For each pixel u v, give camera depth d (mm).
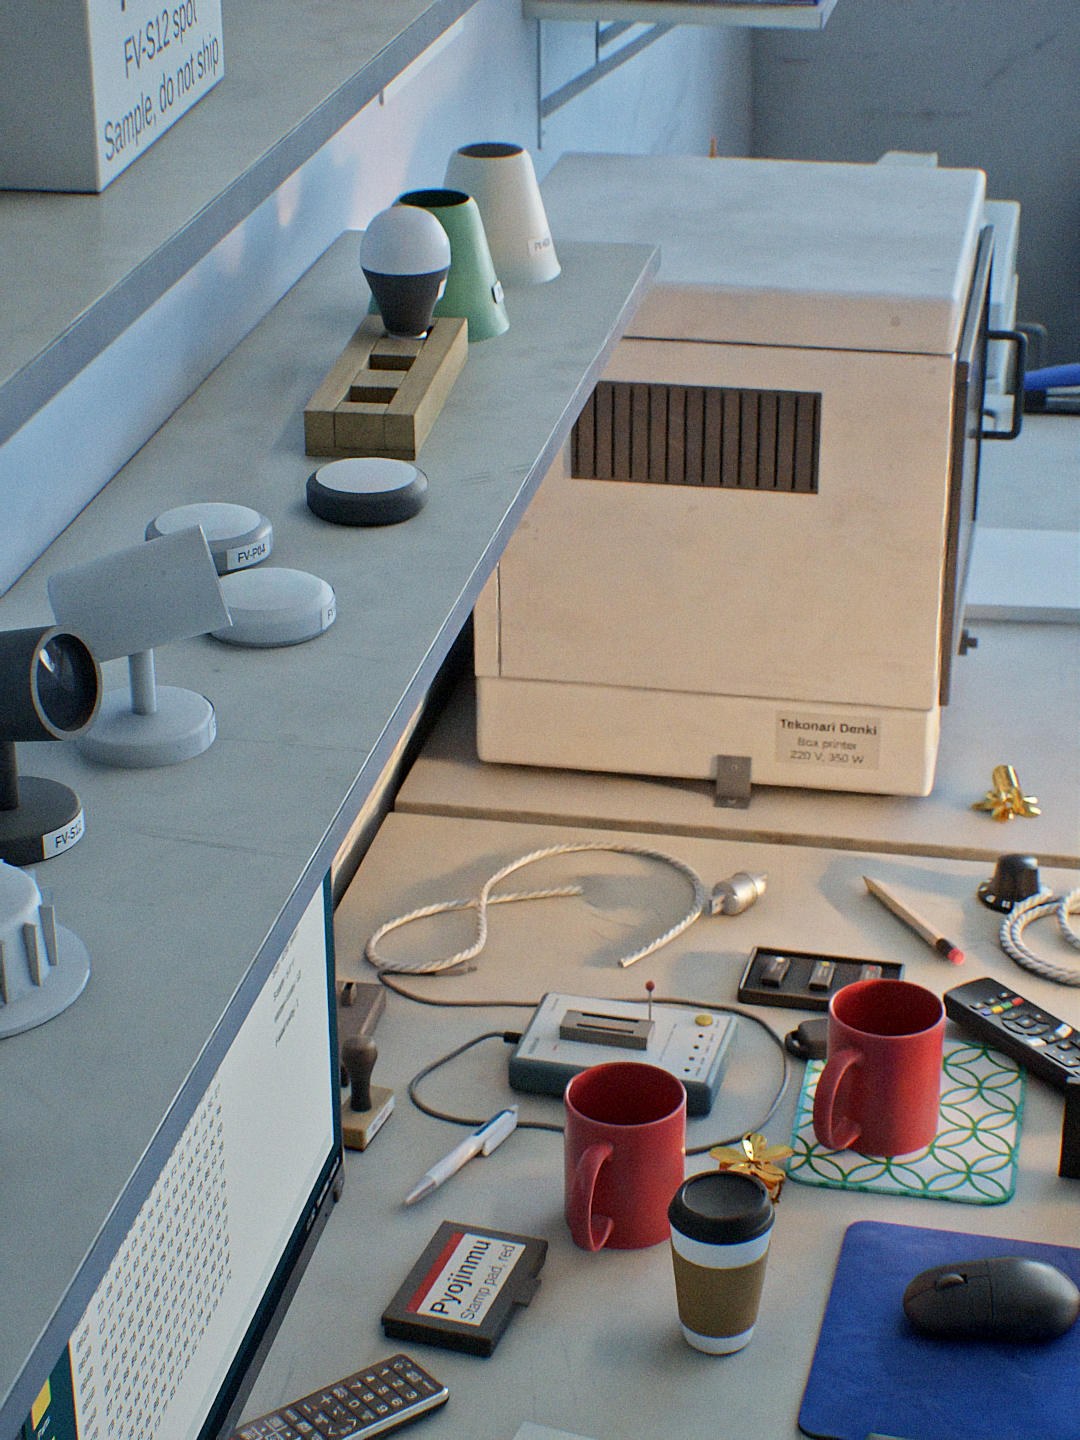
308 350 1992
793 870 2407
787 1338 1836
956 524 2389
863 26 4769
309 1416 1742
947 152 4830
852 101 4824
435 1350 1826
